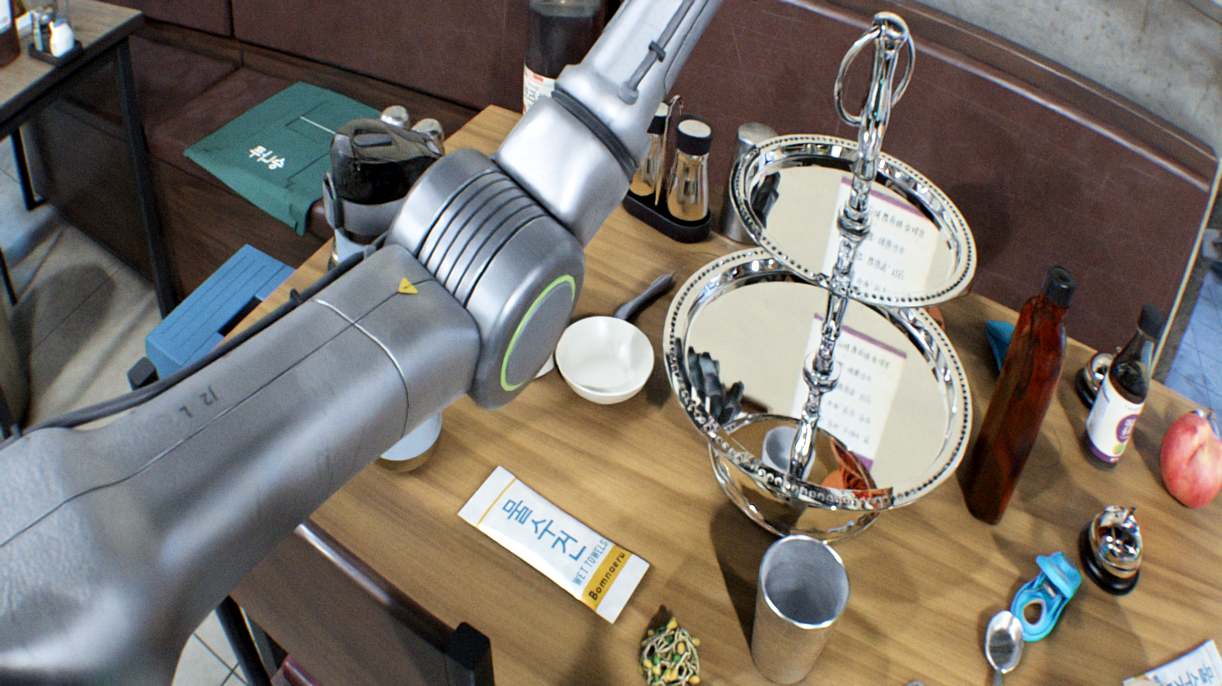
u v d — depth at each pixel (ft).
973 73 3.797
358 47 5.662
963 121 3.939
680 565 2.177
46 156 7.150
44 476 0.832
